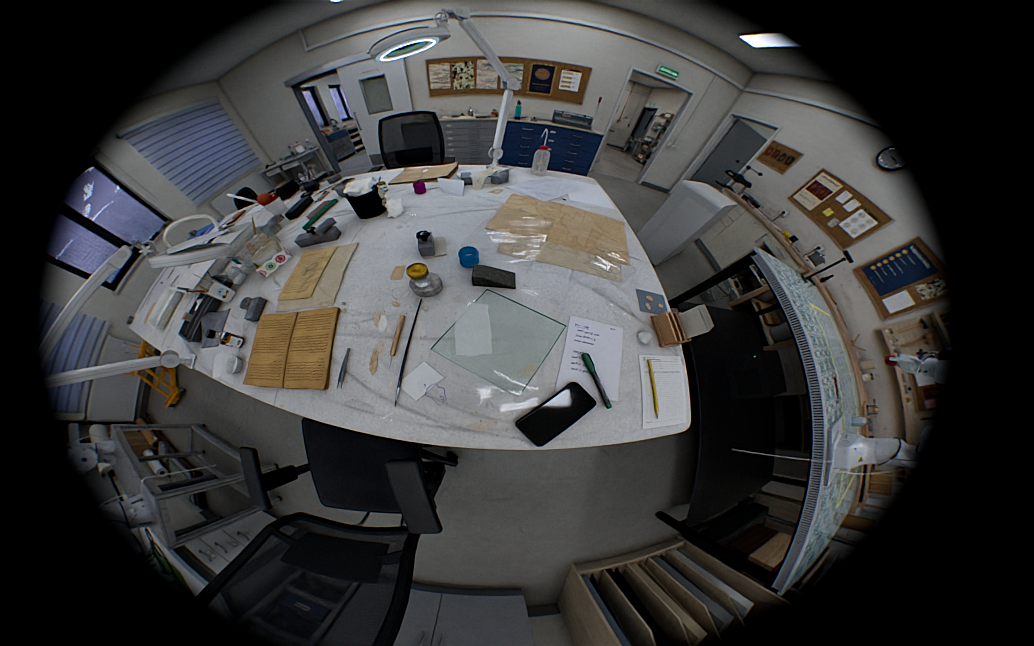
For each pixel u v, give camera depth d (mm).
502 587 400
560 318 408
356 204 480
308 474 702
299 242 468
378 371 343
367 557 171
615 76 795
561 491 776
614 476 805
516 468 842
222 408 767
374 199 496
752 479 485
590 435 305
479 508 724
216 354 314
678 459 819
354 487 412
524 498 759
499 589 387
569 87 1122
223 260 452
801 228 659
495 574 468
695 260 1658
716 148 1256
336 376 332
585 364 364
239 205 829
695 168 1803
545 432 299
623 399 335
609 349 379
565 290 441
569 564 497
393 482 299
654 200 2294
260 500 197
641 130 3421
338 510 617
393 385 334
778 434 640
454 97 1389
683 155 1710
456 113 1670
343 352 354
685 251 1709
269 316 358
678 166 1956
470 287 433
